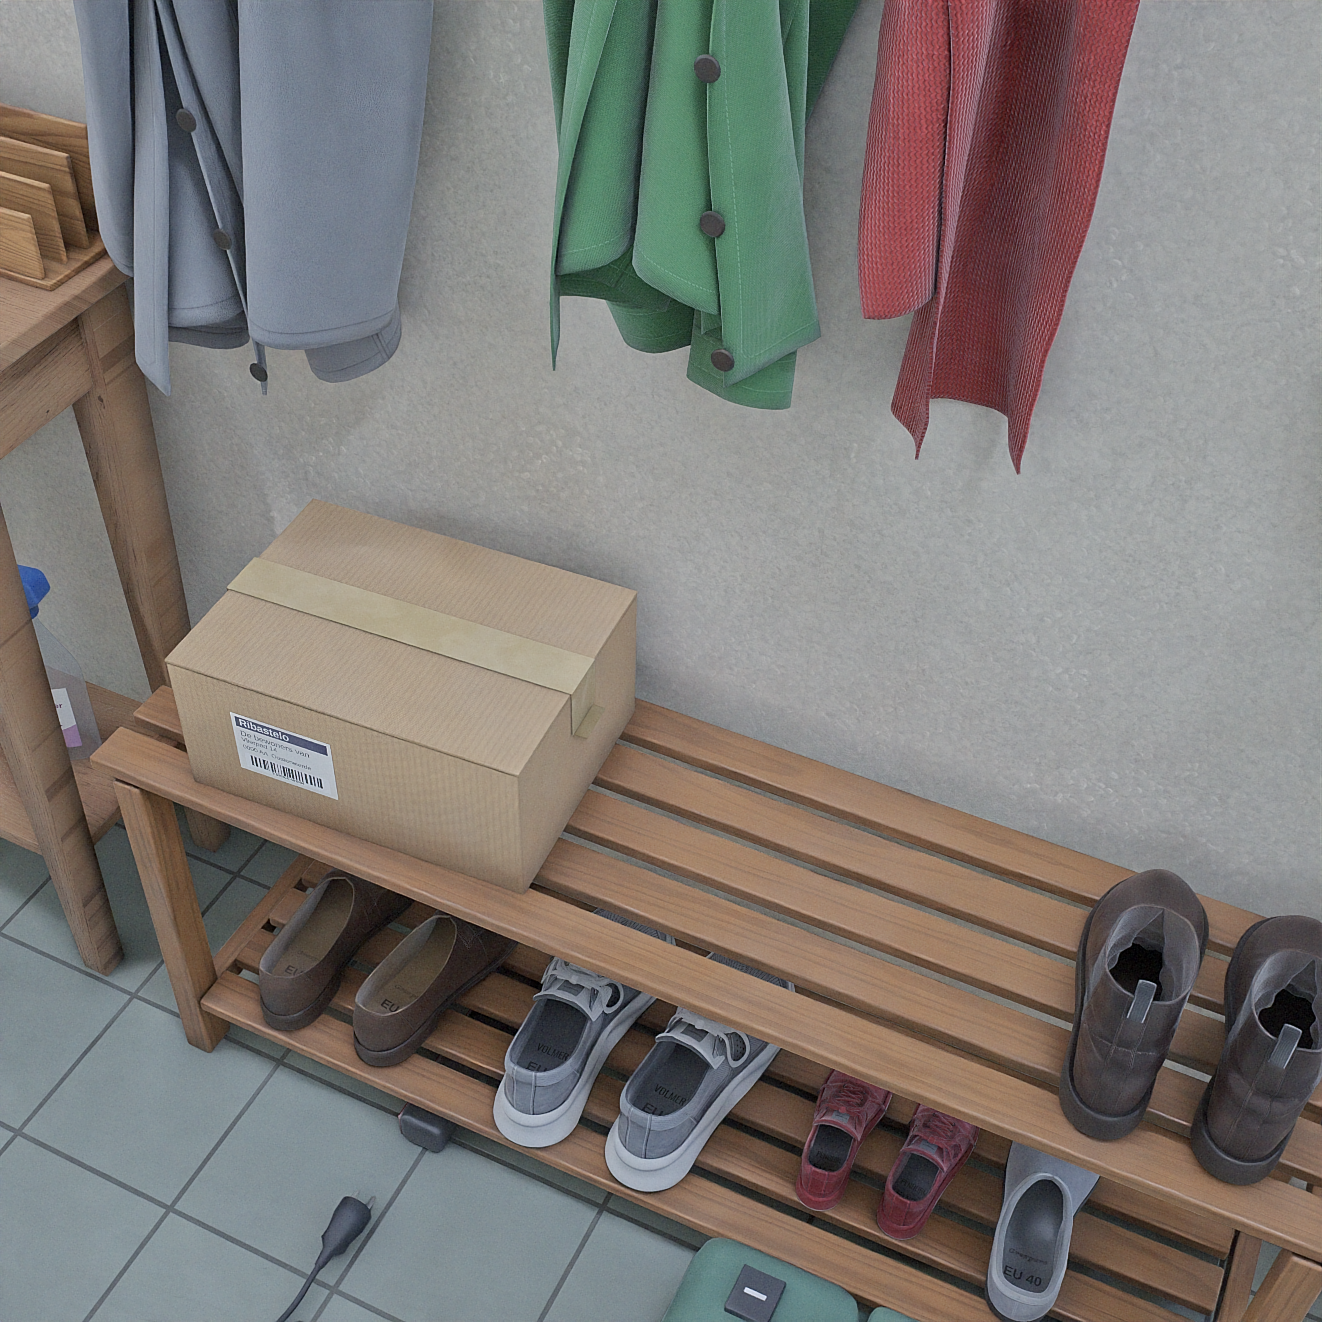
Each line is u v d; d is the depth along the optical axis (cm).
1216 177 112.5
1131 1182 130.5
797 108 114.1
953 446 135.1
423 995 174.8
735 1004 140.9
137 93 128.8
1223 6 105.5
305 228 129.6
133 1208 174.5
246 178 127.6
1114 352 123.8
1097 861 153.2
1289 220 112.1
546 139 133.6
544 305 144.2
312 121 125.8
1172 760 145.3
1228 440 124.2
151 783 157.3
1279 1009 139.8
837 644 153.9
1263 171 110.9
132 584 180.4
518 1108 167.4
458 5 129.5
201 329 148.2
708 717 167.5
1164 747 144.8
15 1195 175.1
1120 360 124.0
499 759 139.3
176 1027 190.8
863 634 151.8
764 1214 165.1
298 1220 174.1
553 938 145.4
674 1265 171.6
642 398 145.9
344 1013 192.9
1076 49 102.7
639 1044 179.1
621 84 108.5
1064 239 111.8
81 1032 190.0
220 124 127.9
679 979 142.6
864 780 159.8
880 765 161.2
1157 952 143.9
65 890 185.9
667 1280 170.4
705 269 113.5
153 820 162.8
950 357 129.8
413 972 182.3
